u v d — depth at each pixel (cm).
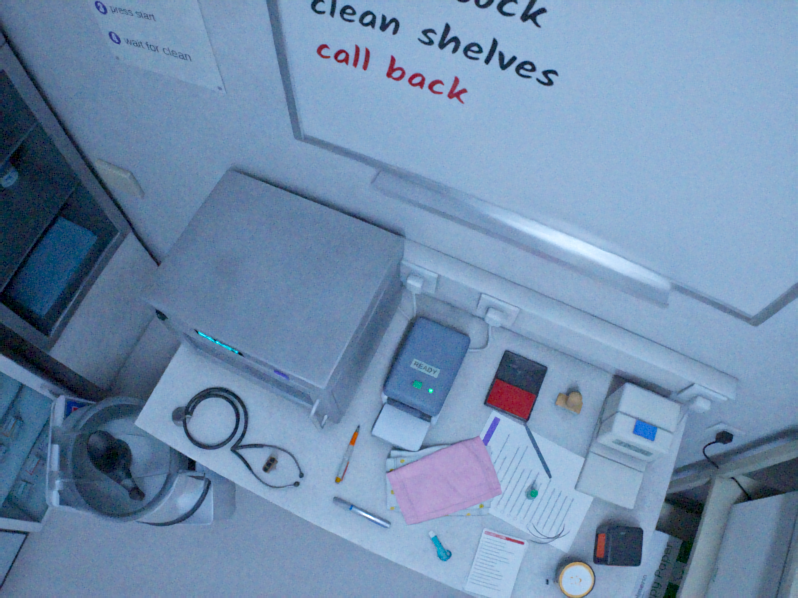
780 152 57.5
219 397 124.6
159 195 160.5
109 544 191.0
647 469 120.8
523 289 114.0
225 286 105.5
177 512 161.6
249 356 101.4
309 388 101.8
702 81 55.6
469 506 116.7
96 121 134.9
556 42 60.8
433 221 108.8
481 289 113.9
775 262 72.9
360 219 120.7
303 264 107.7
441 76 73.8
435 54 70.7
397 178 97.7
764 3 44.0
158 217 177.9
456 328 134.9
